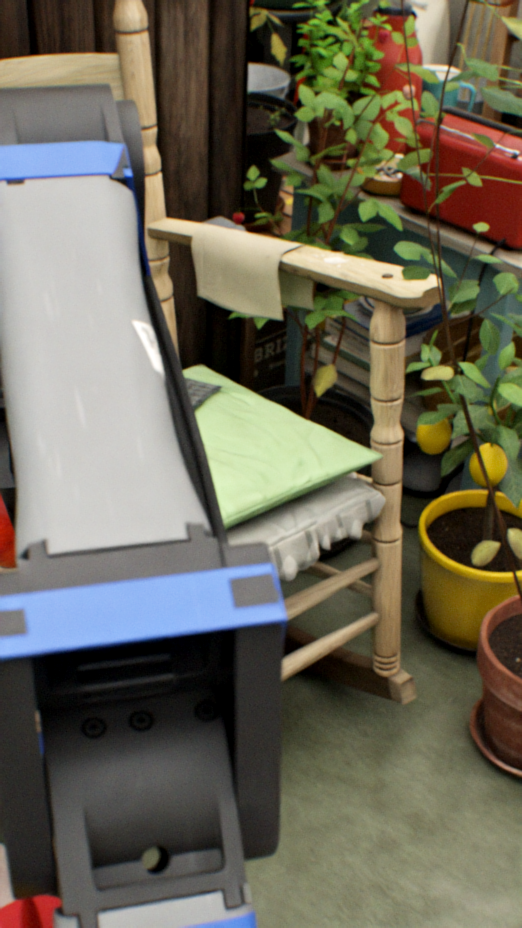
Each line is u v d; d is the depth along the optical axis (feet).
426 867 5.453
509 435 5.568
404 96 5.361
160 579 1.137
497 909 5.294
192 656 1.273
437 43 11.789
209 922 1.220
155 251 5.699
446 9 11.633
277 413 5.345
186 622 1.120
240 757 1.215
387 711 6.188
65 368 1.306
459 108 11.467
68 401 1.280
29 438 1.257
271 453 5.029
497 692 5.566
